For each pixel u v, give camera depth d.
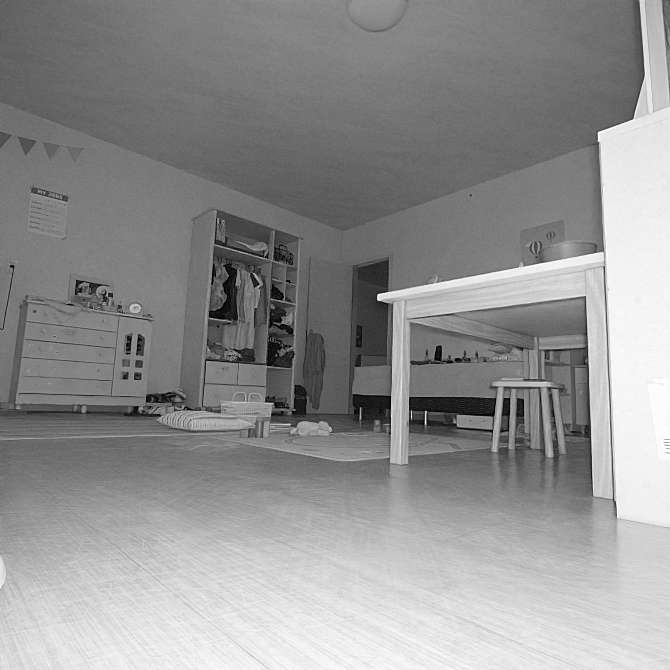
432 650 0.381
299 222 6.229
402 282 5.826
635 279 0.892
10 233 3.958
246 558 0.582
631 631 0.424
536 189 4.656
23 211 4.036
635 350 0.878
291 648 0.376
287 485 1.076
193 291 4.899
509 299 1.297
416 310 1.537
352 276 6.563
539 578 0.550
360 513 0.837
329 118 4.062
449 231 5.386
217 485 1.043
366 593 0.490
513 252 4.761
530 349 2.285
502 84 3.537
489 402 3.713
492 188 5.031
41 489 0.925
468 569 0.572
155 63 3.450
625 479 0.864
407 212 5.903
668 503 0.811
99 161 4.508
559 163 4.510
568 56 3.220
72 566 0.531
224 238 4.915
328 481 1.149
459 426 3.765
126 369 4.151
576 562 0.611
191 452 1.607
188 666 0.345
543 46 3.140
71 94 3.846
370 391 4.677
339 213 6.147
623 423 0.878
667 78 0.920
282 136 4.372
